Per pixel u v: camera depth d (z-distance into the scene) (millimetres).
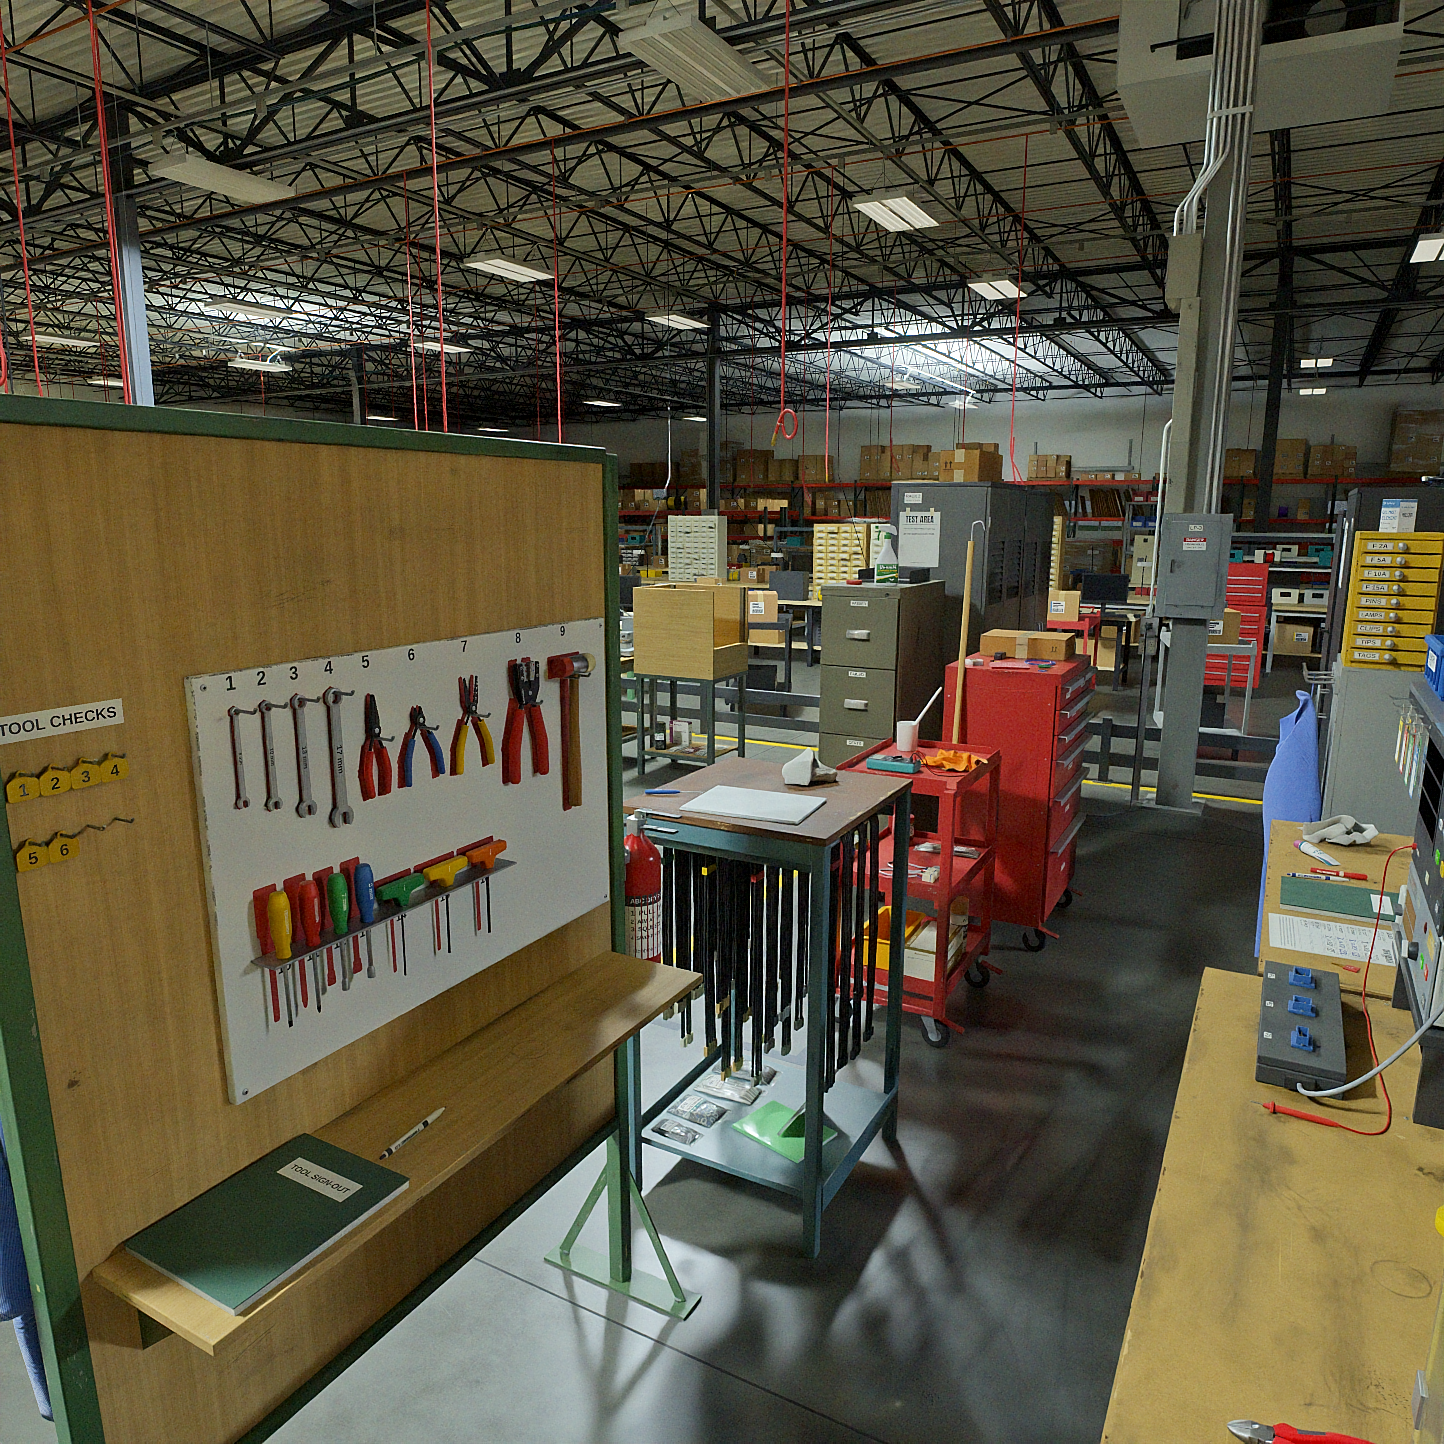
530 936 1952
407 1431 2014
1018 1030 3621
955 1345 2233
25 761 1141
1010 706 4093
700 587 7229
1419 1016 1603
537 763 1919
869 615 4580
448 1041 1807
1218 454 5857
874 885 2768
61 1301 1223
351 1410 2061
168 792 1297
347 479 1493
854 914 4681
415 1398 2092
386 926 1625
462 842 1760
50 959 1187
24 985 1153
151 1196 1329
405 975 1638
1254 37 5414
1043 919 4189
